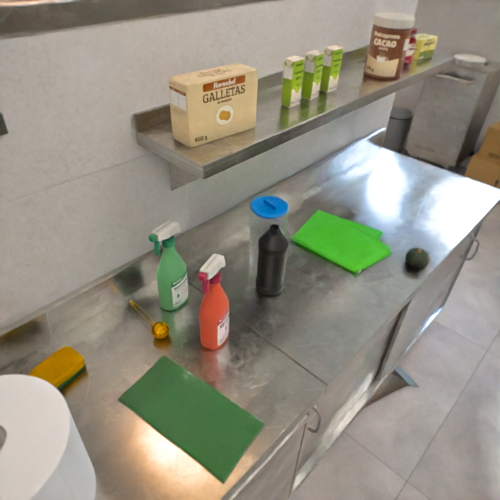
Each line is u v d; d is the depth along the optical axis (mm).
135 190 1091
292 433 957
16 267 944
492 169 3261
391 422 1866
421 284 1311
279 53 1261
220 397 962
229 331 1120
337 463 1717
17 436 659
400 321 1587
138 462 848
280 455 1101
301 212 1587
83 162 948
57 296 1063
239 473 838
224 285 1258
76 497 706
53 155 890
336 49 1194
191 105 885
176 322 1139
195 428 903
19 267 949
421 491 1642
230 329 1125
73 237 1018
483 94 3155
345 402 1574
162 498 797
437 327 2313
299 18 1257
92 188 995
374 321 1167
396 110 3824
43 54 788
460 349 2199
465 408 1931
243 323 1144
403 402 1946
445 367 2106
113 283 1145
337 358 1064
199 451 864
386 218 1573
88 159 954
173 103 915
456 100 3228
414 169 1890
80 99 879
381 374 1787
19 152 837
